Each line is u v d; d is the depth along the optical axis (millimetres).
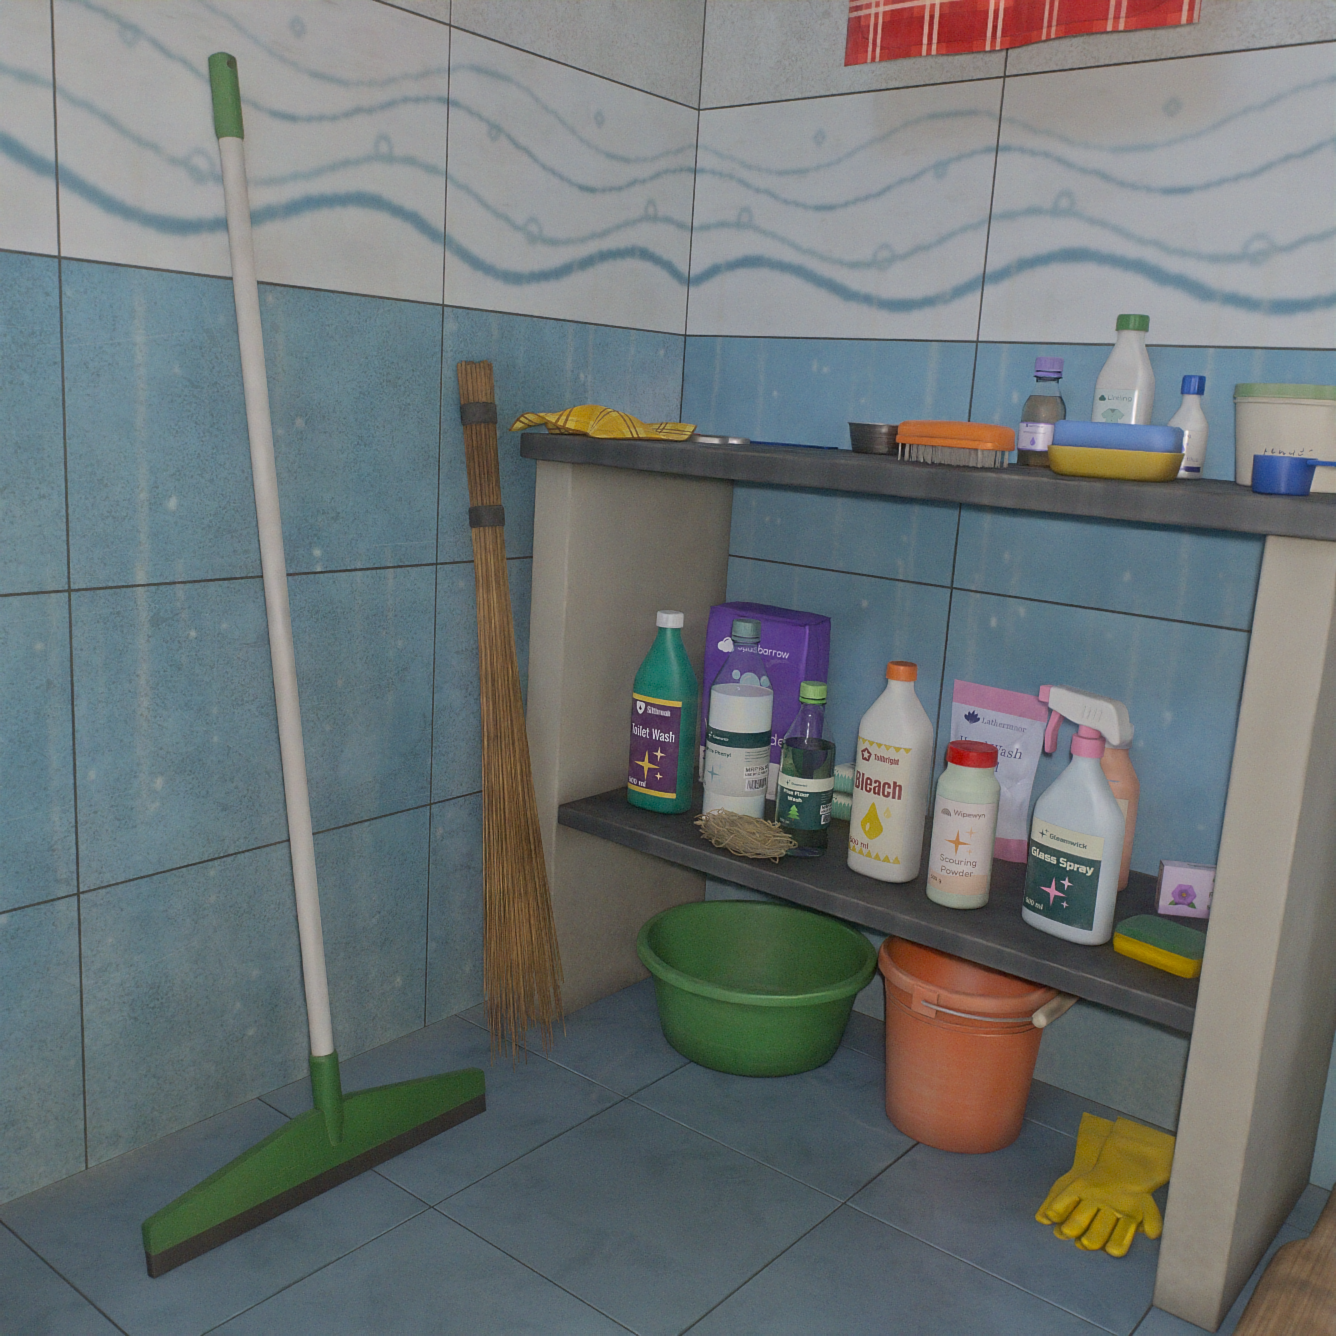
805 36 1698
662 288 1819
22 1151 1300
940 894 1405
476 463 1552
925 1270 1282
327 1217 1307
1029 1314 1228
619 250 1740
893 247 1655
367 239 1431
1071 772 1320
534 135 1591
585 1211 1342
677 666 1633
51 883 1276
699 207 1833
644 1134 1489
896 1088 1522
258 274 1337
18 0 1118
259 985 1489
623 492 1670
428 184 1482
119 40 1189
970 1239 1335
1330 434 1225
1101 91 1474
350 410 1452
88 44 1169
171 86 1234
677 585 1788
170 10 1221
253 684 1415
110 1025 1352
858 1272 1273
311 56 1341
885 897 1424
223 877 1427
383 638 1543
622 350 1777
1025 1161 1482
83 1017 1328
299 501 1421
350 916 1576
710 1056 1627
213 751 1391
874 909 1397
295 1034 1541
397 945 1643
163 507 1300
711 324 1843
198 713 1369
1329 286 1354
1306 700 1100
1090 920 1314
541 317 1653
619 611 1703
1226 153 1401
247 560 1383
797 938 1832
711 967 1836
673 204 1807
